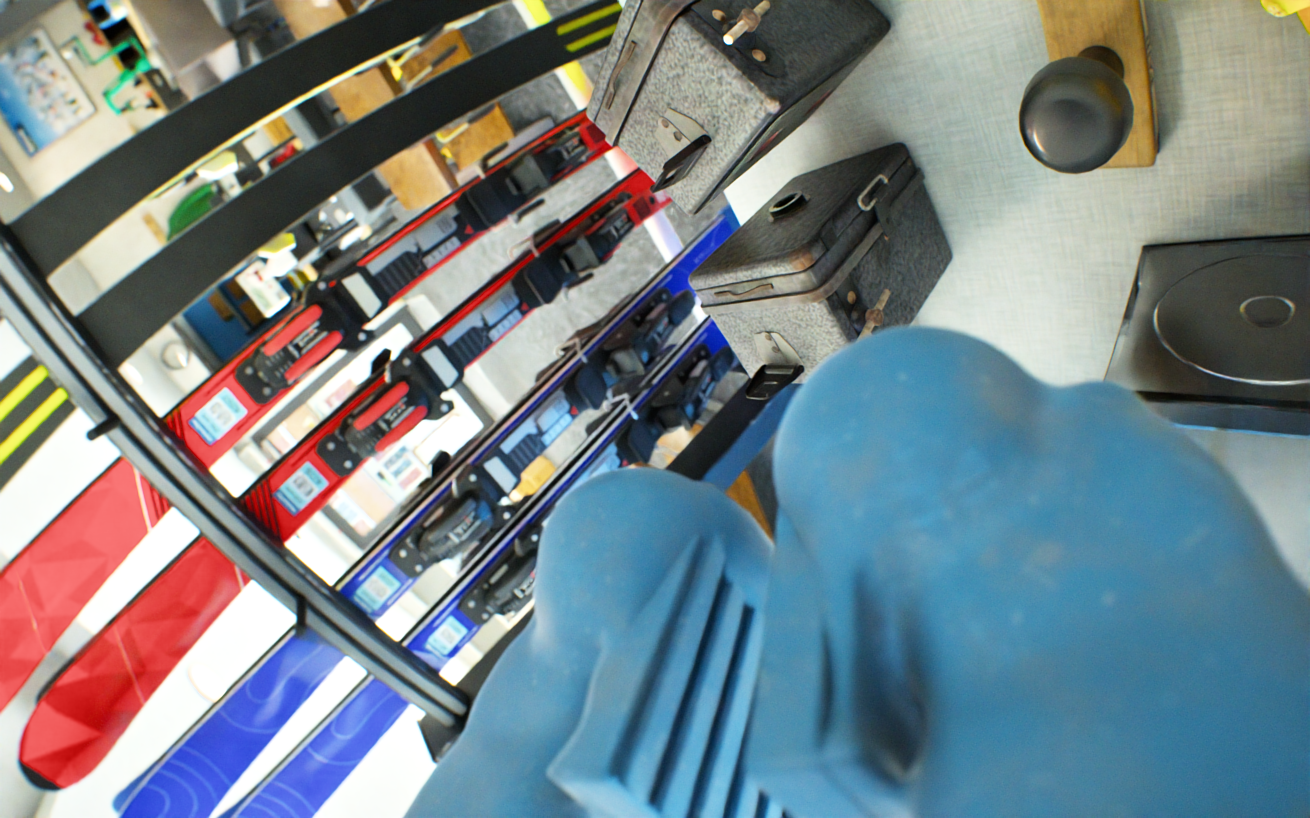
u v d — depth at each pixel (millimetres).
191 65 2606
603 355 860
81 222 438
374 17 612
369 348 5804
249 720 589
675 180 155
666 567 59
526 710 58
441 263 711
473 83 715
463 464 768
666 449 2145
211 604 560
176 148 494
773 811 50
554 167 711
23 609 419
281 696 616
